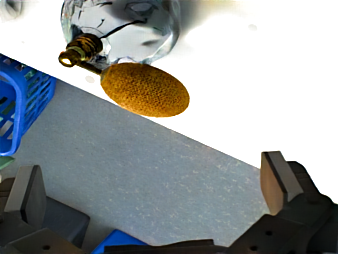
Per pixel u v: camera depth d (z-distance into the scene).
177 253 0.174
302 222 0.185
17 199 0.206
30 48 0.449
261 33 0.362
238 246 0.167
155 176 2.004
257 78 0.384
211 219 2.030
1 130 2.184
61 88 1.913
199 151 1.845
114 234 2.260
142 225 2.210
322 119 0.384
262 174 0.238
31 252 0.168
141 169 2.009
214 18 0.368
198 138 0.439
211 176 1.895
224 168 1.849
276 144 0.413
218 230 2.052
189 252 0.174
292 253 0.177
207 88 0.406
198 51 0.389
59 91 1.926
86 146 2.048
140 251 0.176
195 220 2.067
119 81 0.319
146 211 2.146
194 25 0.378
